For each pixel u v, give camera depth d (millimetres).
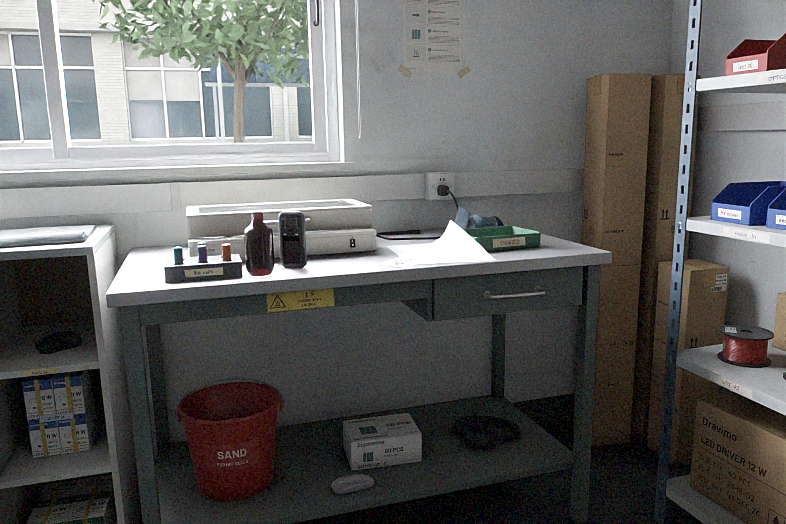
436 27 1940
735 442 1548
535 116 2100
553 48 2076
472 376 2205
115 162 1791
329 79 1934
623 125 1978
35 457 1516
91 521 1527
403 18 1903
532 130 2106
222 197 1813
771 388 1412
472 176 2041
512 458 1760
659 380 2086
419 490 1608
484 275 1506
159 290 1261
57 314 1741
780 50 1364
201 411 1692
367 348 2063
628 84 1957
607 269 2062
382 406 2118
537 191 2125
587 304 1610
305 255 1434
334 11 1903
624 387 2158
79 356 1467
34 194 1663
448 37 1958
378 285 1430
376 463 1722
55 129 1737
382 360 2087
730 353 1577
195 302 1312
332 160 1982
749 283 1967
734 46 1952
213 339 1903
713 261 2100
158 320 1295
